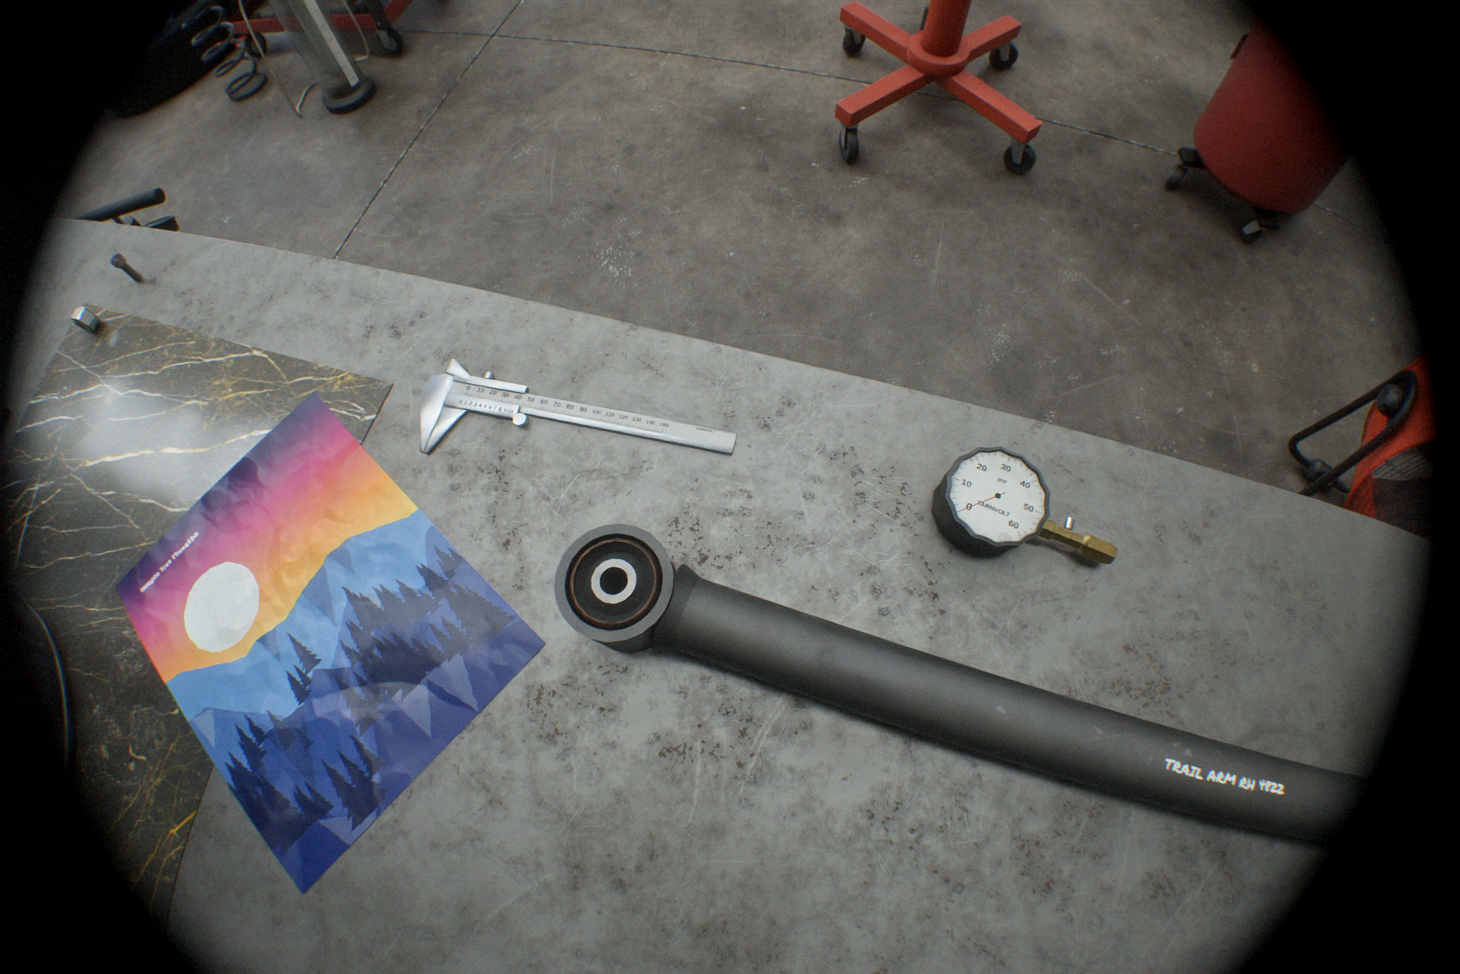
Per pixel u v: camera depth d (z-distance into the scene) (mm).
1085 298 1513
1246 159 1371
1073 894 320
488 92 1908
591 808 351
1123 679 360
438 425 442
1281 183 1351
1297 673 352
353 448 441
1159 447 1361
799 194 1673
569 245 1648
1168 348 1452
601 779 357
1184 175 1586
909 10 1970
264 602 402
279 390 464
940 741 355
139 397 472
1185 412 1389
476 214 1709
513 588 400
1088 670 364
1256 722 344
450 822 351
